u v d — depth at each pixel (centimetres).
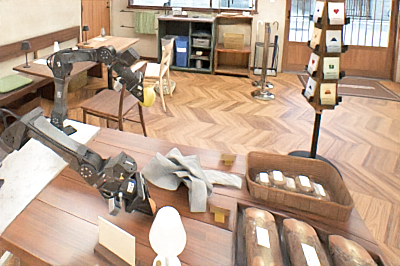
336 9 158.7
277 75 379.2
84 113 202.6
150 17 453.1
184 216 72.0
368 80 340.0
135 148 107.0
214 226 68.5
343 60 362.5
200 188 75.0
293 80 355.6
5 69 259.3
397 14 331.8
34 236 65.3
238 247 62.4
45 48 320.2
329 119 244.4
